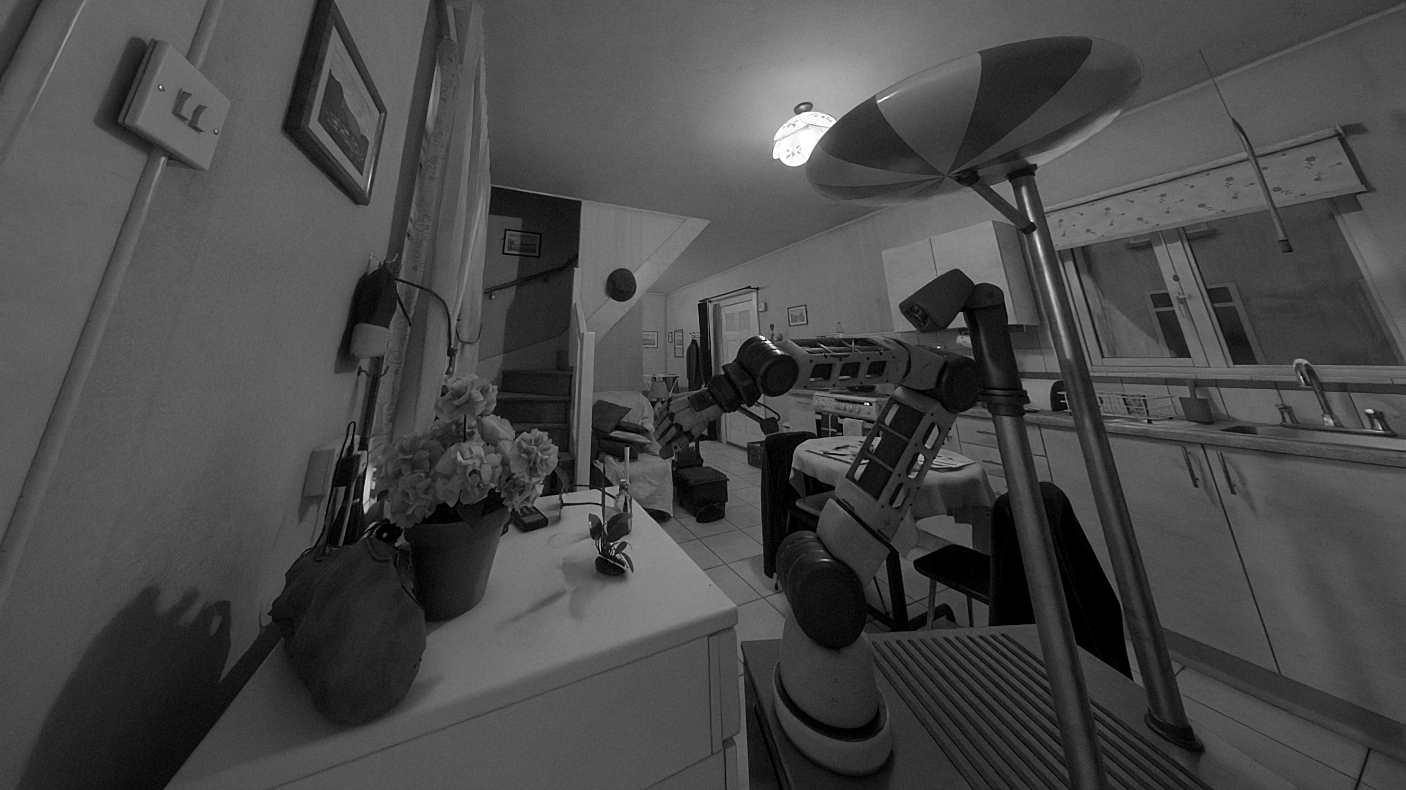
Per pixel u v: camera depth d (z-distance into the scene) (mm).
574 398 2704
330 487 735
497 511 569
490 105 2016
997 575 1169
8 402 252
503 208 3752
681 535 2604
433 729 390
